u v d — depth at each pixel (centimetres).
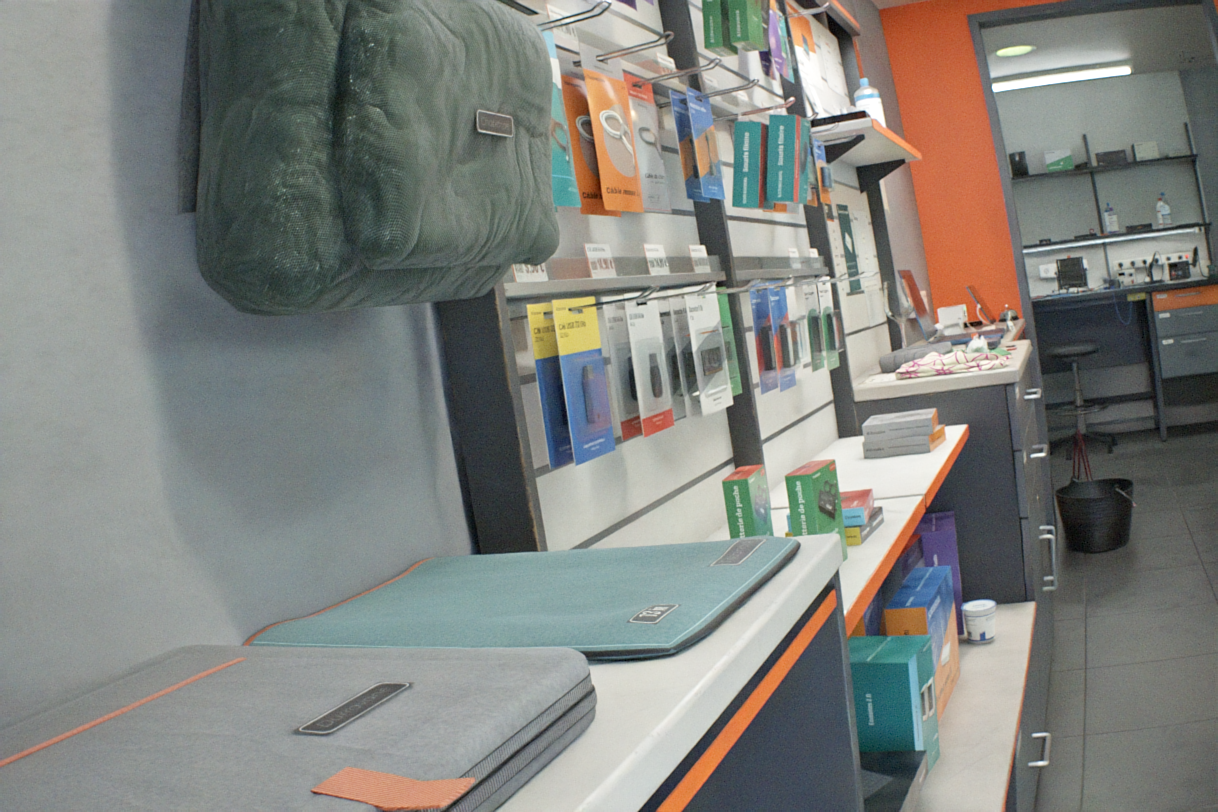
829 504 116.6
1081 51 512.8
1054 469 552.5
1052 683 266.3
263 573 73.6
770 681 62.6
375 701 43.7
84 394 60.6
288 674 49.8
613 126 112.8
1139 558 358.7
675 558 76.6
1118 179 604.4
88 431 60.6
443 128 66.3
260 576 73.3
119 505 62.3
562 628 61.5
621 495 122.3
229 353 73.0
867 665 139.7
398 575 86.5
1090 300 573.9
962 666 181.9
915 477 163.1
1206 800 179.9
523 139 76.4
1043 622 235.6
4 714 51.4
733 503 117.5
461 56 67.9
